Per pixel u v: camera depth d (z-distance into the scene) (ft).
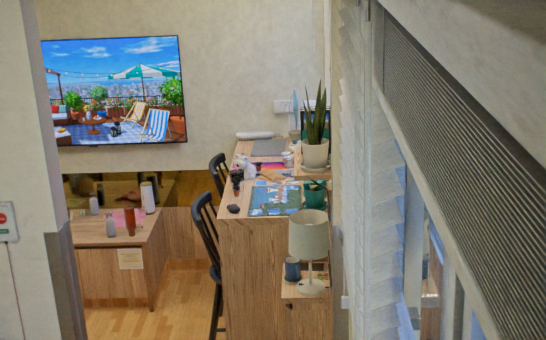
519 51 0.904
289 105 14.380
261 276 11.763
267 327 12.104
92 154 15.962
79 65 15.036
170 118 15.367
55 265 7.952
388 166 3.207
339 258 7.778
